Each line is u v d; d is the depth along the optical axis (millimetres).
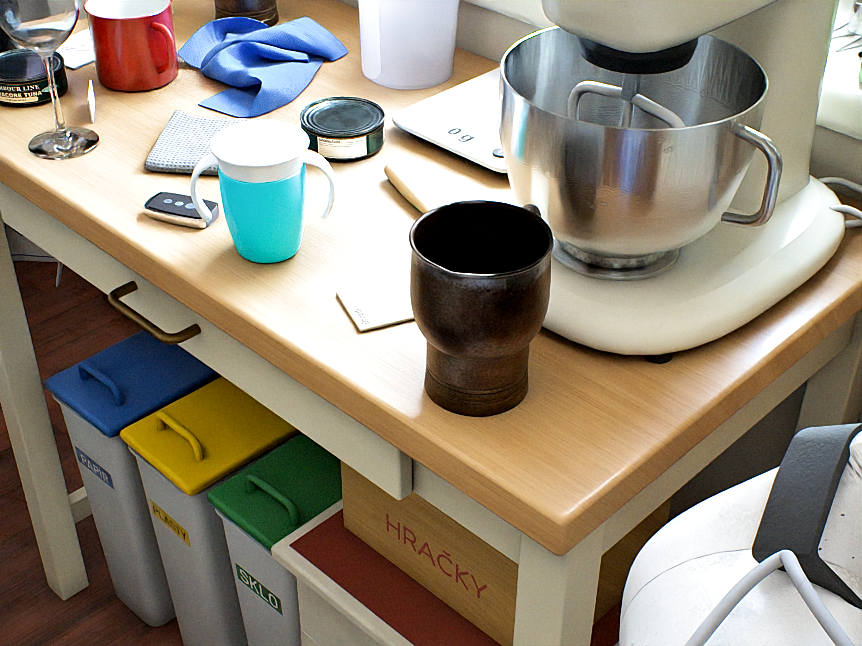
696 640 351
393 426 877
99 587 1830
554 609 882
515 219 859
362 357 923
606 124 1024
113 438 1513
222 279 1011
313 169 1170
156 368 1596
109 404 1534
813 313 974
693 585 384
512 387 863
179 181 1149
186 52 1361
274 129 1019
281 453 1459
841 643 327
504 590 1126
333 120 1192
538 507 793
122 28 1265
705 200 871
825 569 366
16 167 1173
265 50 1345
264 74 1284
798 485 382
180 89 1318
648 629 386
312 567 1255
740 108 948
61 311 2426
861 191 1111
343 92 1314
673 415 868
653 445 842
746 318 938
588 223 881
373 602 1215
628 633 400
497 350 821
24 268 2555
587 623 921
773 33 951
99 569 1860
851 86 1070
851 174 1122
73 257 1219
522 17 1294
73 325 2386
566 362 919
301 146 987
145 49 1284
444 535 1161
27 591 1824
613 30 814
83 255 1199
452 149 1171
